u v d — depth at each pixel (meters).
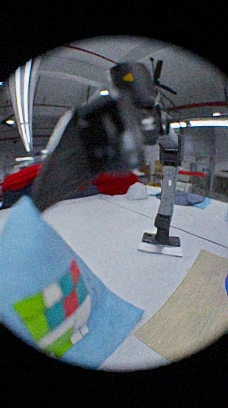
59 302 0.077
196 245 0.479
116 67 0.085
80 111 0.089
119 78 0.096
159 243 0.500
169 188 0.426
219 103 1.958
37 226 0.077
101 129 0.080
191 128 4.897
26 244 0.066
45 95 3.151
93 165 0.112
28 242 0.068
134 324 0.173
